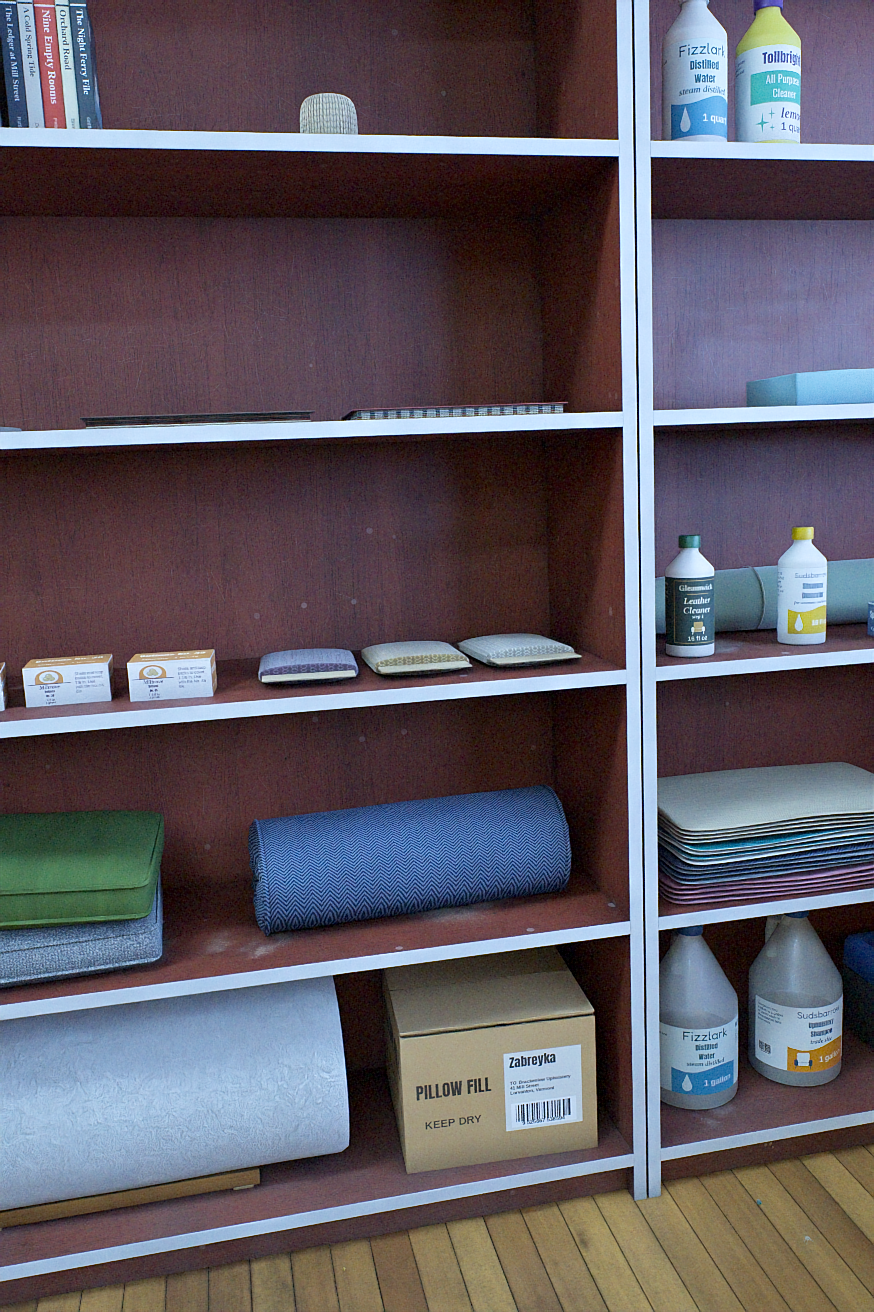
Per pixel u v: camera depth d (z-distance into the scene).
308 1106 1.583
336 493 1.776
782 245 1.872
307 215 1.686
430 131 1.720
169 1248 1.534
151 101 1.628
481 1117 1.654
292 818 1.632
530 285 1.791
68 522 1.695
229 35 1.637
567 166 1.471
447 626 1.850
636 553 1.522
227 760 1.806
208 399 1.711
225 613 1.768
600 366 1.556
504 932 1.590
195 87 1.638
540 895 1.721
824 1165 1.751
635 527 1.516
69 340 1.655
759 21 1.541
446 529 1.824
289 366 1.730
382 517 1.798
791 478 1.943
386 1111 1.812
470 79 1.721
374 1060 1.945
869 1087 1.821
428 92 1.710
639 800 1.582
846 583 1.811
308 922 1.597
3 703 1.449
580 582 1.713
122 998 1.464
